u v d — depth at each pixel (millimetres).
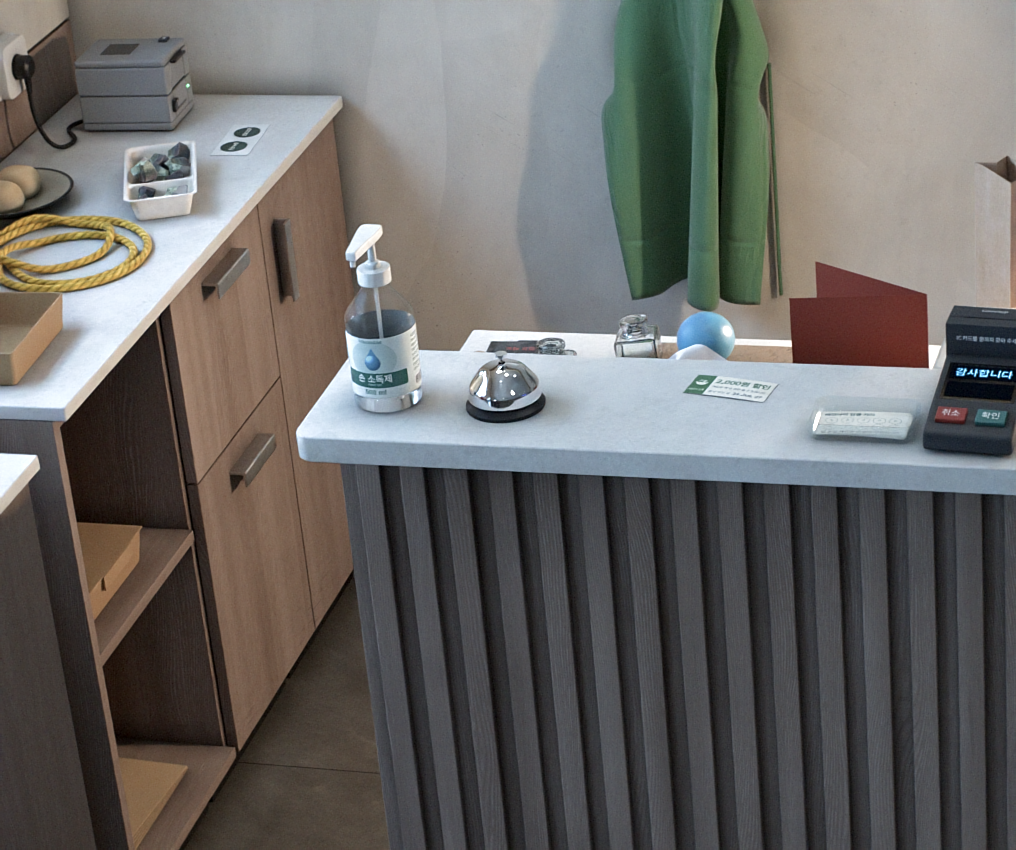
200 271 4031
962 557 2940
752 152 4298
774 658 3057
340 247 4602
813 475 2839
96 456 4066
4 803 3513
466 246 4607
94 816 3859
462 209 4578
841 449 2846
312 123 4413
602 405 2982
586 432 2929
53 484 3622
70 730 3694
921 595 2974
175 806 4114
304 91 4555
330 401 3049
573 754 3185
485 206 4565
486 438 2937
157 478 4056
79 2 4587
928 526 2934
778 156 4393
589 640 3123
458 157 4538
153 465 4048
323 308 4536
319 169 4490
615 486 3025
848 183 4383
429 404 3021
